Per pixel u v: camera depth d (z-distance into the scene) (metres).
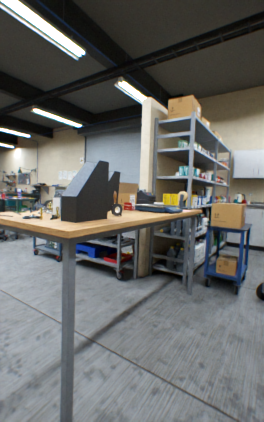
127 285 2.542
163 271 3.040
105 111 6.524
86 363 1.363
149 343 1.565
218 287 2.562
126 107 6.099
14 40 3.530
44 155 8.973
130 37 3.363
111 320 1.833
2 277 2.642
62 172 8.390
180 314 1.958
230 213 2.333
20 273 2.788
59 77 4.637
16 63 4.173
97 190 1.185
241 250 2.287
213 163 3.588
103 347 1.518
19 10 2.340
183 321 1.851
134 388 1.199
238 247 4.588
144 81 4.411
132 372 1.306
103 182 1.224
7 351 1.443
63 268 0.928
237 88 4.826
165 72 4.300
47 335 1.615
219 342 1.598
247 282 2.738
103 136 7.082
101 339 1.591
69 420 0.975
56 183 8.613
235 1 2.679
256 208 4.332
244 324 1.833
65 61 4.052
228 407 1.110
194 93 5.146
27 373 1.275
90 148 7.422
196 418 1.050
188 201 2.547
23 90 4.963
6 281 2.532
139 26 3.135
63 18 2.596
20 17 2.421
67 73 4.467
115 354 1.456
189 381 1.256
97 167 1.175
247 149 4.876
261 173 4.471
